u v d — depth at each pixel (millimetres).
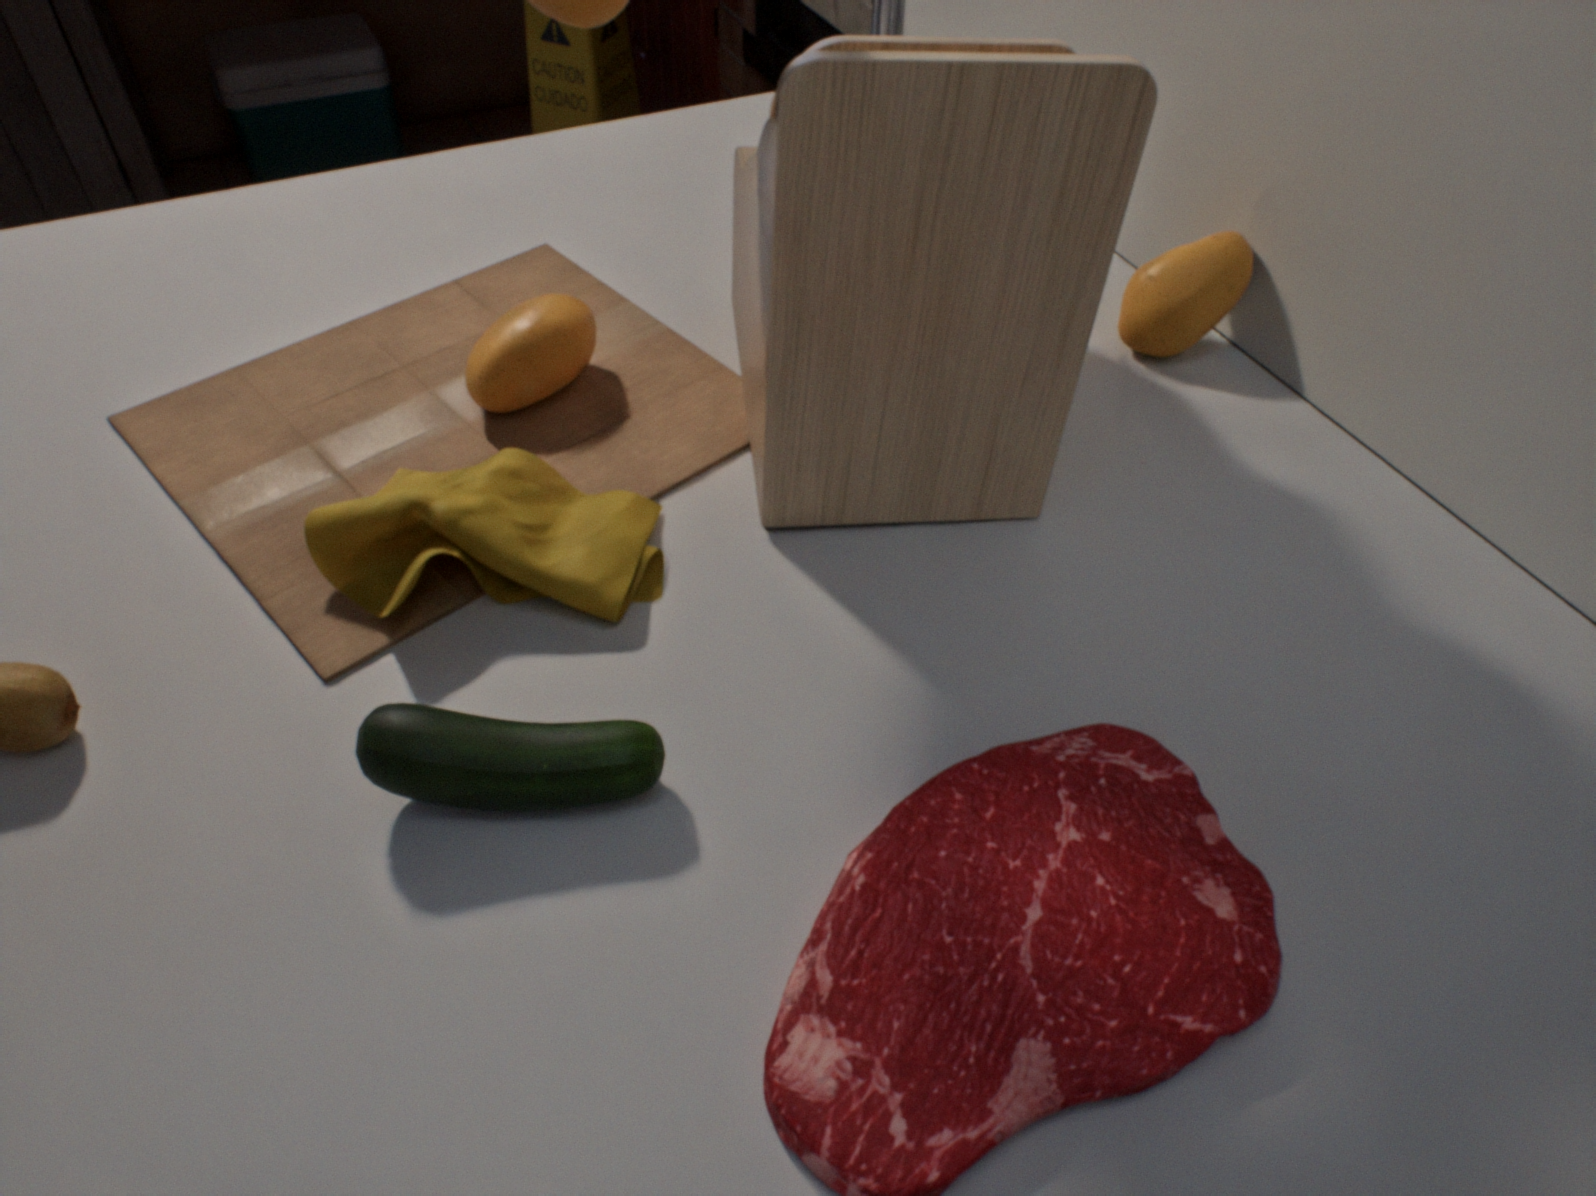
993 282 598
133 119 2295
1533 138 627
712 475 753
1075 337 630
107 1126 463
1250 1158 468
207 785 577
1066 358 640
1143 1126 475
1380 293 746
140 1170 453
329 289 893
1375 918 544
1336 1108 483
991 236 578
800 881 549
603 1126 469
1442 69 661
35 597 661
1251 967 505
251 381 802
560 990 508
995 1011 490
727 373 825
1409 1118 481
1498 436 702
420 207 986
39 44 2144
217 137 2907
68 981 505
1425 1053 500
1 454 747
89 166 2316
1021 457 691
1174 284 814
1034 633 664
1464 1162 469
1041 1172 462
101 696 613
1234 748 611
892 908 523
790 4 1861
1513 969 528
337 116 2647
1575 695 644
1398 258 726
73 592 665
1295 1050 499
